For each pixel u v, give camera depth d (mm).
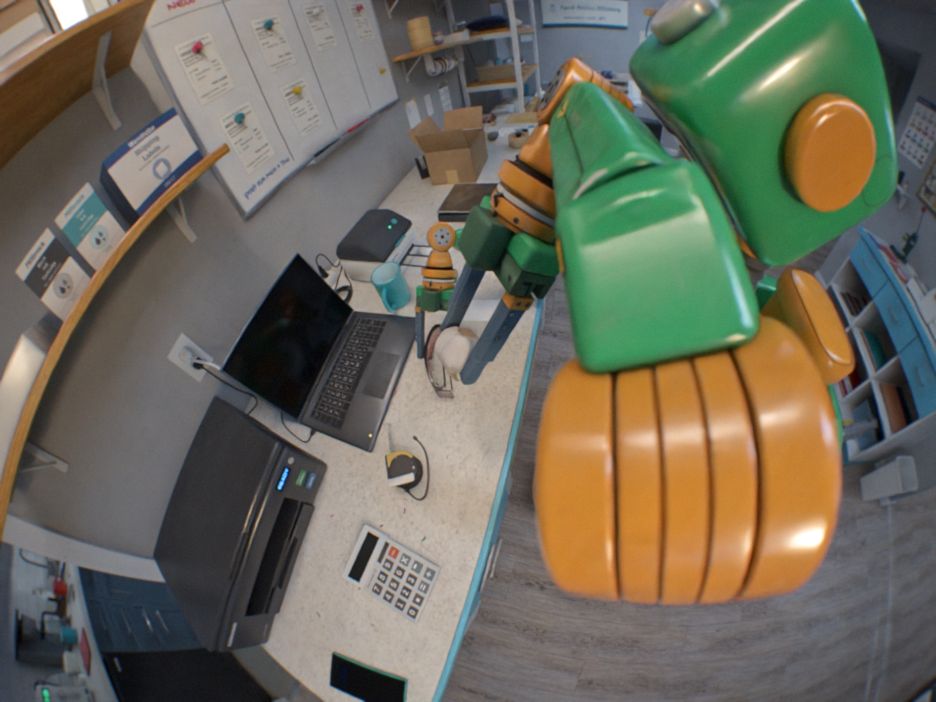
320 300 645
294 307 582
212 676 500
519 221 176
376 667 292
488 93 2125
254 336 495
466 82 1568
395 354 628
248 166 529
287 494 404
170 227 385
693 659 569
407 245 784
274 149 587
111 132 182
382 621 342
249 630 270
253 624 282
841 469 688
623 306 60
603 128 77
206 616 220
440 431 526
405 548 404
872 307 599
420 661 297
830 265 1186
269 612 317
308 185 752
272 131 561
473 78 1764
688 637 643
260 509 349
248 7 317
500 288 702
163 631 521
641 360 56
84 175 159
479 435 509
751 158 65
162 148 240
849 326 788
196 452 405
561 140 113
